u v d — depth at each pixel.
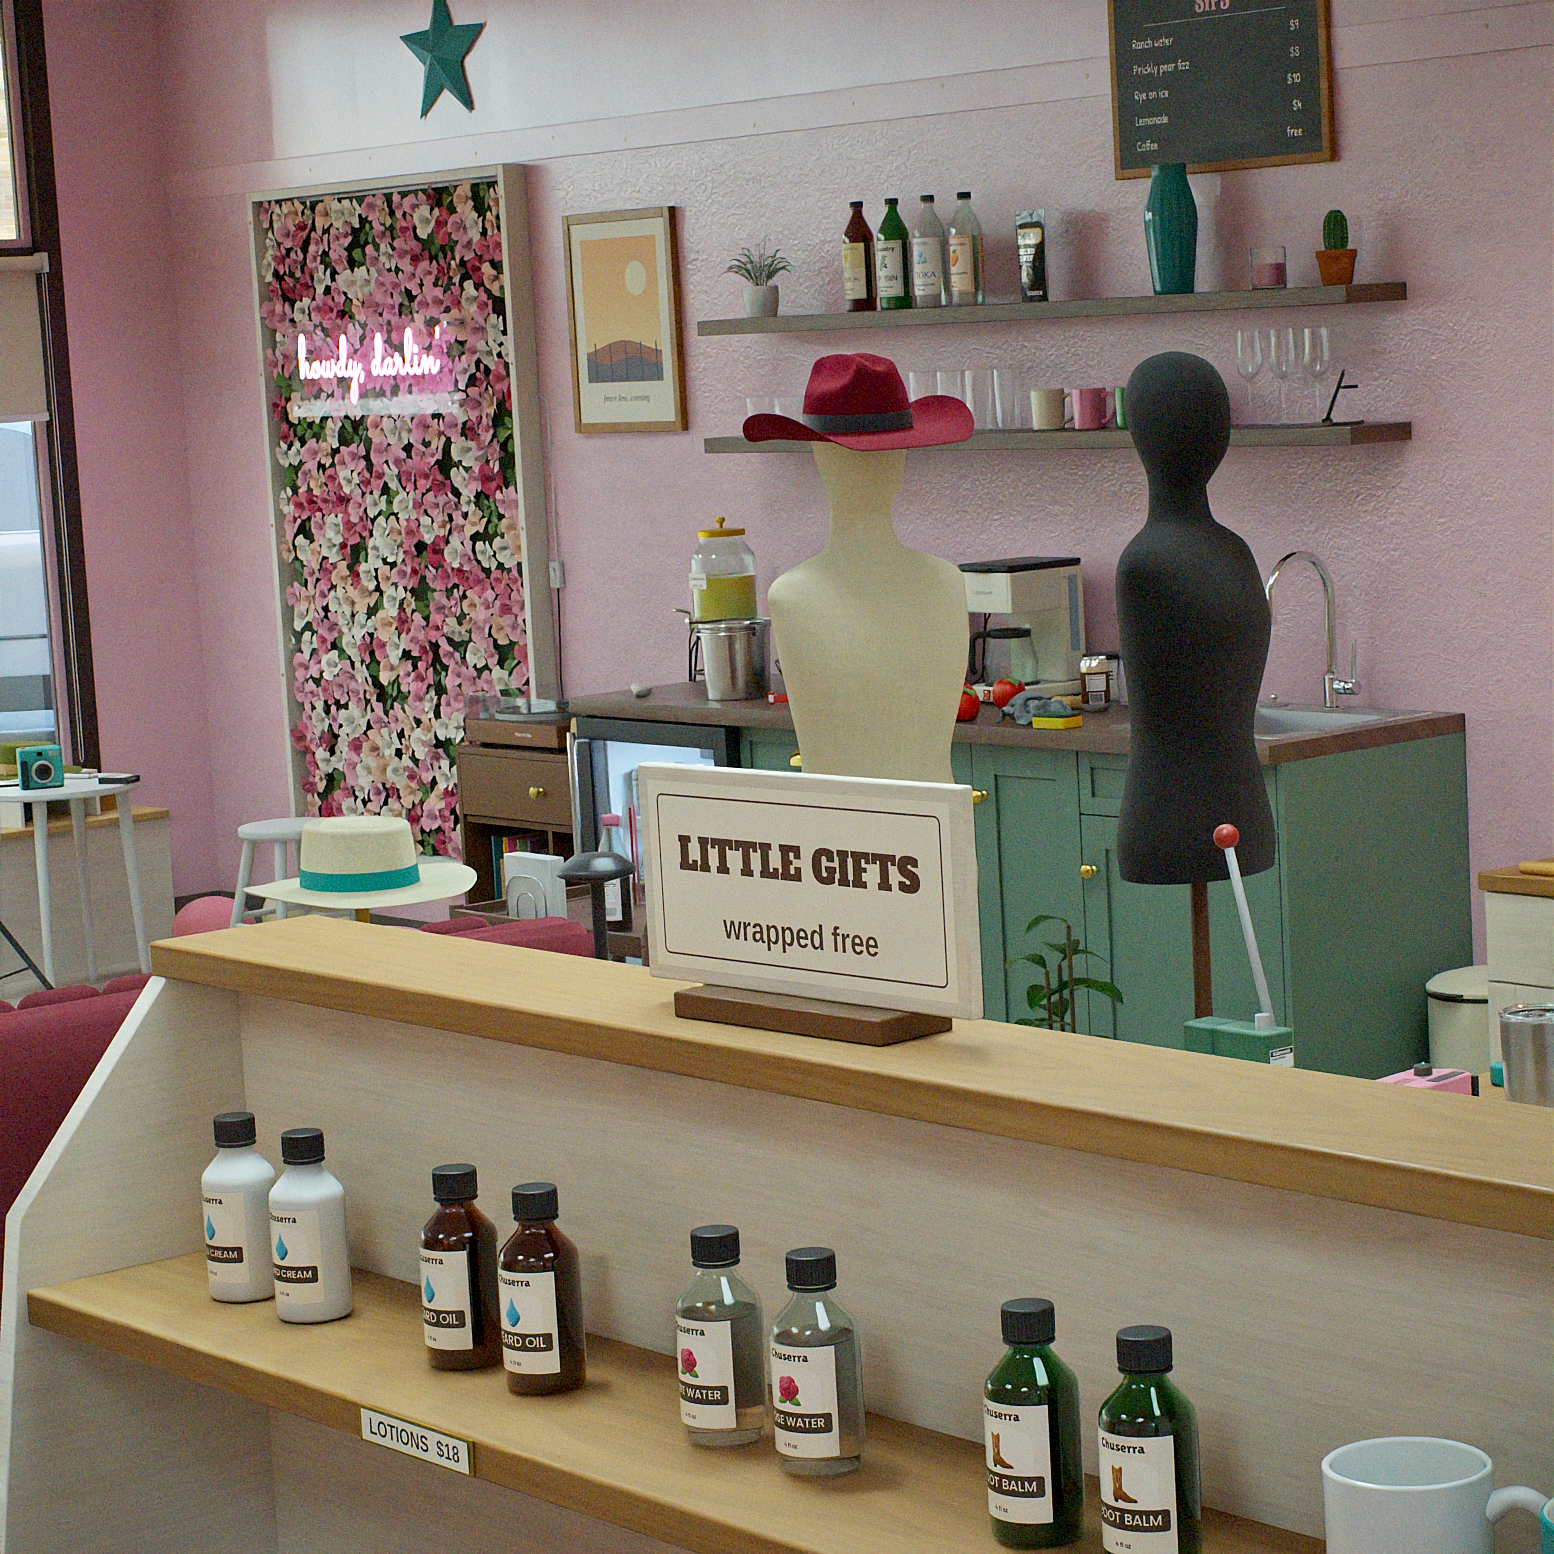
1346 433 8.075
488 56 10.598
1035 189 8.995
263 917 11.481
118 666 11.972
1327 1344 1.945
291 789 11.707
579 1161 2.434
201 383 11.974
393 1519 2.658
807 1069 2.152
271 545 11.627
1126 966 8.251
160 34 11.906
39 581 17.170
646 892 2.344
